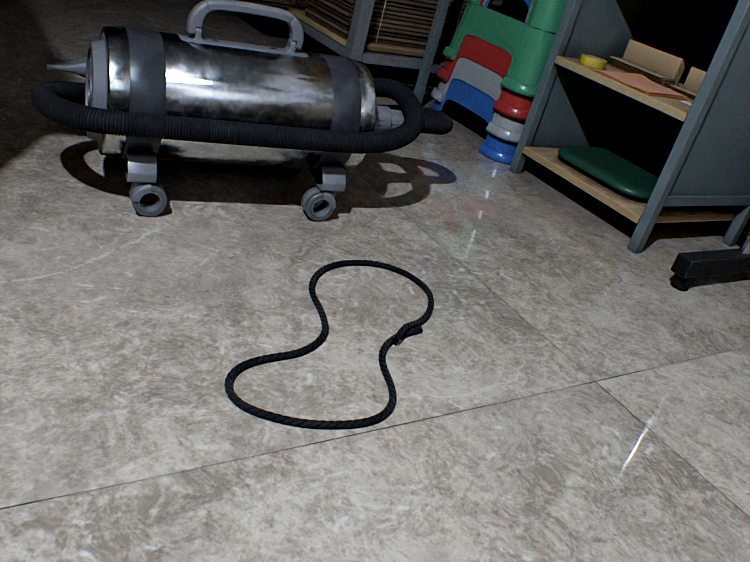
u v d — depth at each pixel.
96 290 0.881
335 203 1.207
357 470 0.716
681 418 0.944
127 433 0.684
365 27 1.934
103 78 0.985
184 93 1.016
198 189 1.216
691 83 1.546
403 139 1.174
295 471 0.694
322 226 1.204
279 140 1.069
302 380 0.823
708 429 0.936
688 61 1.716
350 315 0.974
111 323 0.830
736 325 1.256
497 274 1.203
